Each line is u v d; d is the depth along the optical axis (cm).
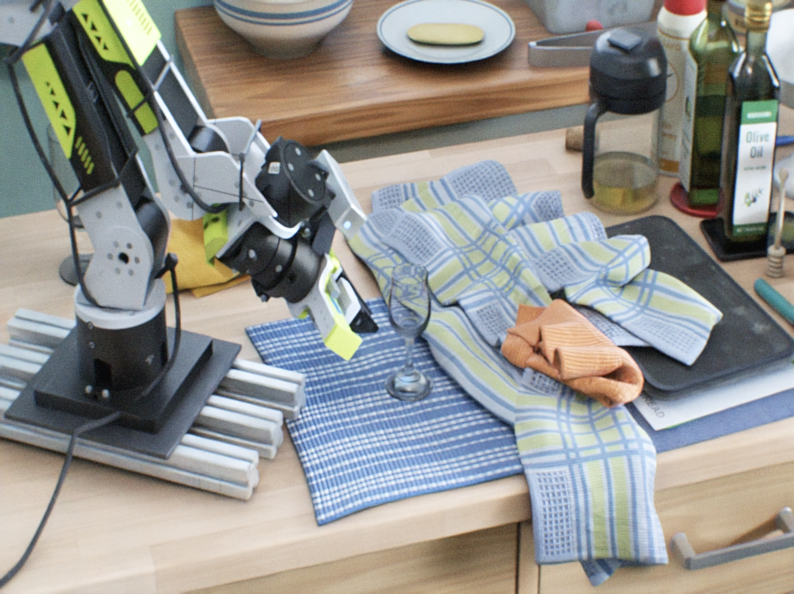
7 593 171.0
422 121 245.7
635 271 205.6
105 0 172.0
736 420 192.0
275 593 183.2
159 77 174.7
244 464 180.5
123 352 184.4
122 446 182.1
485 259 210.7
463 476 184.5
